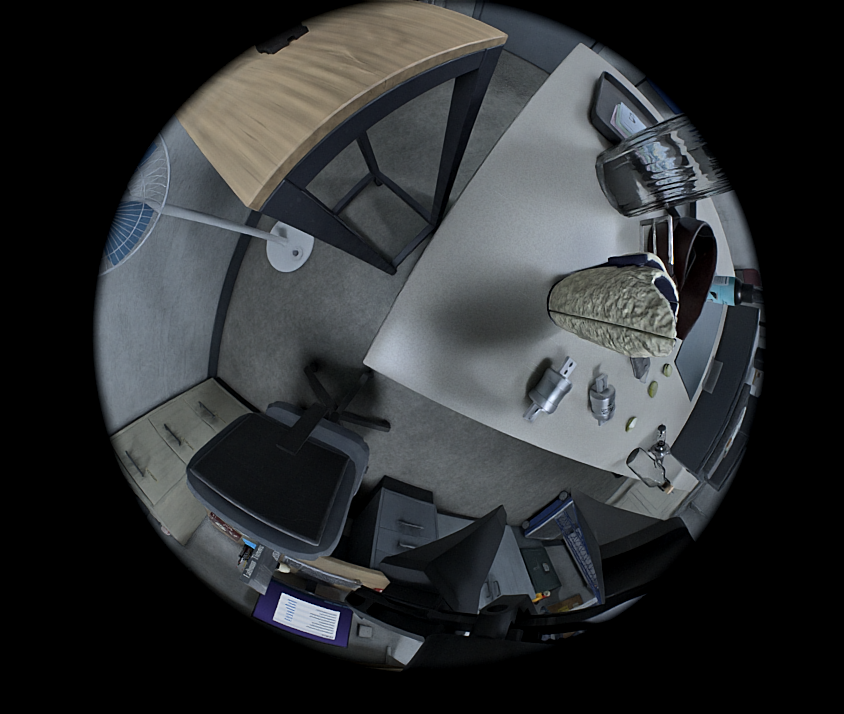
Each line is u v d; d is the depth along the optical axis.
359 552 0.800
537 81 0.746
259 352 1.083
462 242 0.153
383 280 1.041
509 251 0.156
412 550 0.067
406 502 1.134
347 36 0.066
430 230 0.873
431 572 0.052
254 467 0.340
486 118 0.851
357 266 1.019
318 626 0.320
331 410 1.044
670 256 0.116
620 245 0.156
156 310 0.464
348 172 0.905
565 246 0.156
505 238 0.154
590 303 0.111
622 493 1.545
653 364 0.189
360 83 0.089
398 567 0.055
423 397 1.180
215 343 0.999
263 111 0.085
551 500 1.502
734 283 0.080
